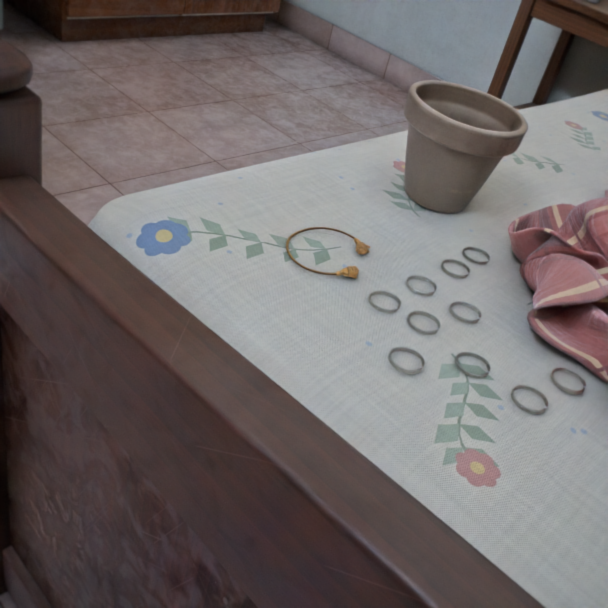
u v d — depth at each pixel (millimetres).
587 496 410
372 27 2614
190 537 441
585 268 529
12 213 469
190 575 457
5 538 736
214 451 362
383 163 730
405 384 455
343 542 306
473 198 713
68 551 619
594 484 420
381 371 461
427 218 654
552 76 2126
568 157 890
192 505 396
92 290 415
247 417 348
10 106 478
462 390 464
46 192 501
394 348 477
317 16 2778
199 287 497
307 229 581
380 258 574
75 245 452
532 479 411
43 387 547
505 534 377
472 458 416
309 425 351
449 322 525
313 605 337
